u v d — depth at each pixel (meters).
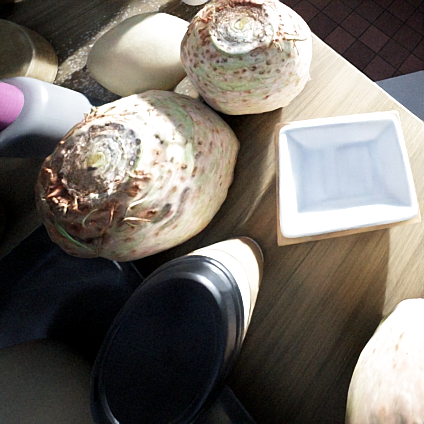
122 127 0.147
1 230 0.197
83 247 0.133
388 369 0.133
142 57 0.225
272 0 0.202
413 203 0.186
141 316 0.109
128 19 0.242
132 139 0.145
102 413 0.095
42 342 0.158
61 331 0.177
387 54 1.328
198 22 0.187
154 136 0.150
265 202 0.222
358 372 0.146
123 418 0.096
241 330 0.117
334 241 0.213
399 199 0.196
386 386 0.127
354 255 0.210
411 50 1.349
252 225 0.214
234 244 0.167
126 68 0.221
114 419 0.096
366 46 1.341
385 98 0.272
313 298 0.196
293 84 0.201
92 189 0.133
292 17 0.206
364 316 0.194
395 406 0.118
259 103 0.194
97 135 0.144
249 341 0.184
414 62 1.319
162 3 0.306
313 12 1.414
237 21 0.183
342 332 0.189
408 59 1.324
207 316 0.112
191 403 0.100
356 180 0.215
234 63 0.173
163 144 0.148
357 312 0.195
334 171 0.217
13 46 0.240
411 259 0.212
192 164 0.154
